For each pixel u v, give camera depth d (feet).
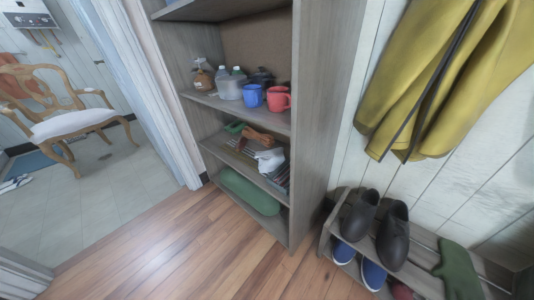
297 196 1.980
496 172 1.580
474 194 1.766
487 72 1.132
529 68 1.217
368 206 2.134
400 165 2.150
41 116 4.987
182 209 3.824
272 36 2.479
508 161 1.495
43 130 4.356
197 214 3.684
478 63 1.155
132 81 2.921
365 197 2.583
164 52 2.679
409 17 1.326
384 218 2.152
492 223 1.772
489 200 1.704
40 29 5.995
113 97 8.078
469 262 1.808
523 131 1.363
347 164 2.703
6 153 6.290
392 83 1.503
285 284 2.532
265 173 2.669
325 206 3.498
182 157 3.719
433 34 1.126
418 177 2.064
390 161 2.210
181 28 2.745
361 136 2.326
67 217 3.842
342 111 2.221
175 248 3.091
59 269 2.916
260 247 3.009
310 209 2.719
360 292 2.398
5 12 5.114
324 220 3.370
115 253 3.085
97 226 3.591
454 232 2.068
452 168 1.792
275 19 2.322
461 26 1.088
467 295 1.595
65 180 4.990
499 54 1.081
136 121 8.762
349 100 2.213
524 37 1.131
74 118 4.860
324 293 2.414
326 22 1.169
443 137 1.415
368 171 2.498
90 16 2.341
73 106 5.565
